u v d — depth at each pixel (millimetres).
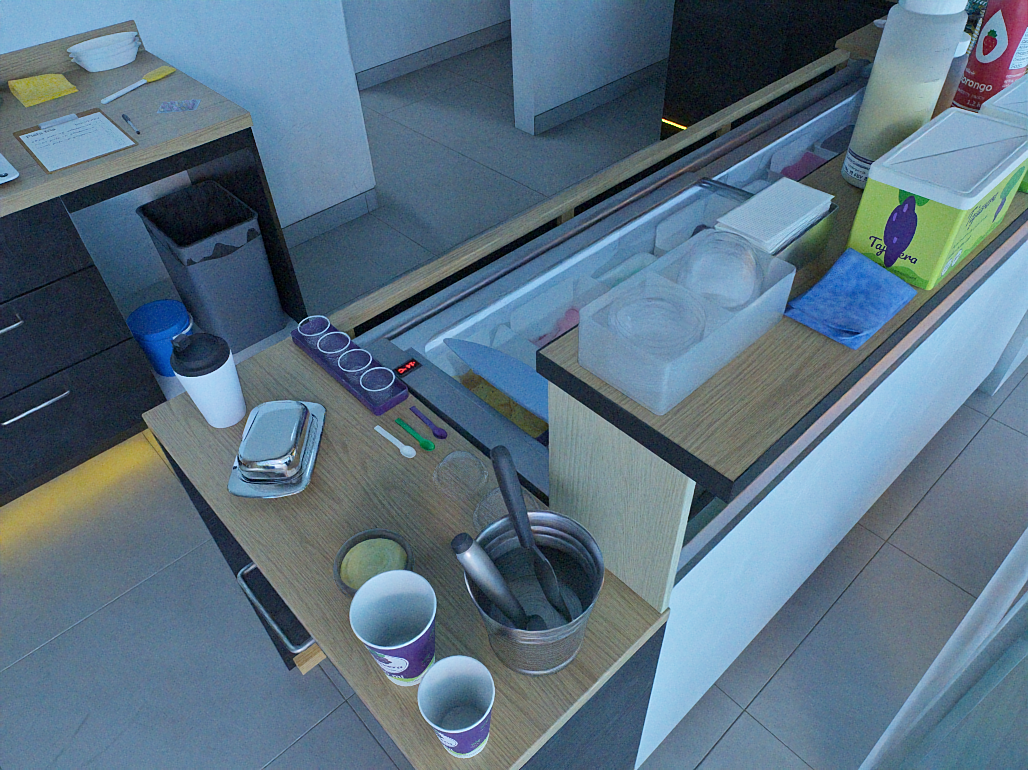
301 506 1021
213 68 2557
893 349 1212
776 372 744
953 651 1753
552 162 3600
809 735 1632
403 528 988
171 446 1113
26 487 2210
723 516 992
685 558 952
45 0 2140
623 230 1617
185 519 2127
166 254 2320
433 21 4443
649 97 4104
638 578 880
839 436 1222
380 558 912
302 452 1043
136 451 2327
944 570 1913
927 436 2017
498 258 1545
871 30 2186
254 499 1034
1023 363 2457
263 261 2350
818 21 2851
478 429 1118
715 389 730
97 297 1980
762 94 1940
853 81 2073
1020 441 2215
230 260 2266
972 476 2128
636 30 3952
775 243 793
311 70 2806
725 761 1600
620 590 909
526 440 1110
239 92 2660
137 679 1786
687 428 694
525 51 3559
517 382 1143
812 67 2056
